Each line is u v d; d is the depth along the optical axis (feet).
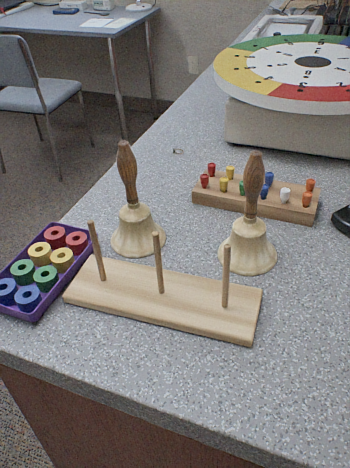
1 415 4.432
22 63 6.599
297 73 2.410
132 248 1.876
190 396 1.361
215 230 2.009
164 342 1.527
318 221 2.026
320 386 1.367
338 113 2.121
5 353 1.542
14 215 7.209
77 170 8.283
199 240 1.958
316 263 1.805
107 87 10.319
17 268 1.754
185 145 2.685
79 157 8.688
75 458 2.086
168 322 1.550
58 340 1.556
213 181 2.200
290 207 1.994
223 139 2.724
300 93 2.182
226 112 2.507
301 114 2.339
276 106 2.188
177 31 8.787
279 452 1.215
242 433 1.261
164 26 8.827
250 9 7.988
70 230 1.990
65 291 1.686
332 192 2.208
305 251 1.867
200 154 2.586
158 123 2.955
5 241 6.675
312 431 1.256
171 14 8.615
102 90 10.431
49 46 10.220
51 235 1.914
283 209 1.993
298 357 1.453
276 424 1.278
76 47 9.950
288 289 1.698
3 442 4.211
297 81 2.314
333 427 1.263
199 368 1.438
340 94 2.148
